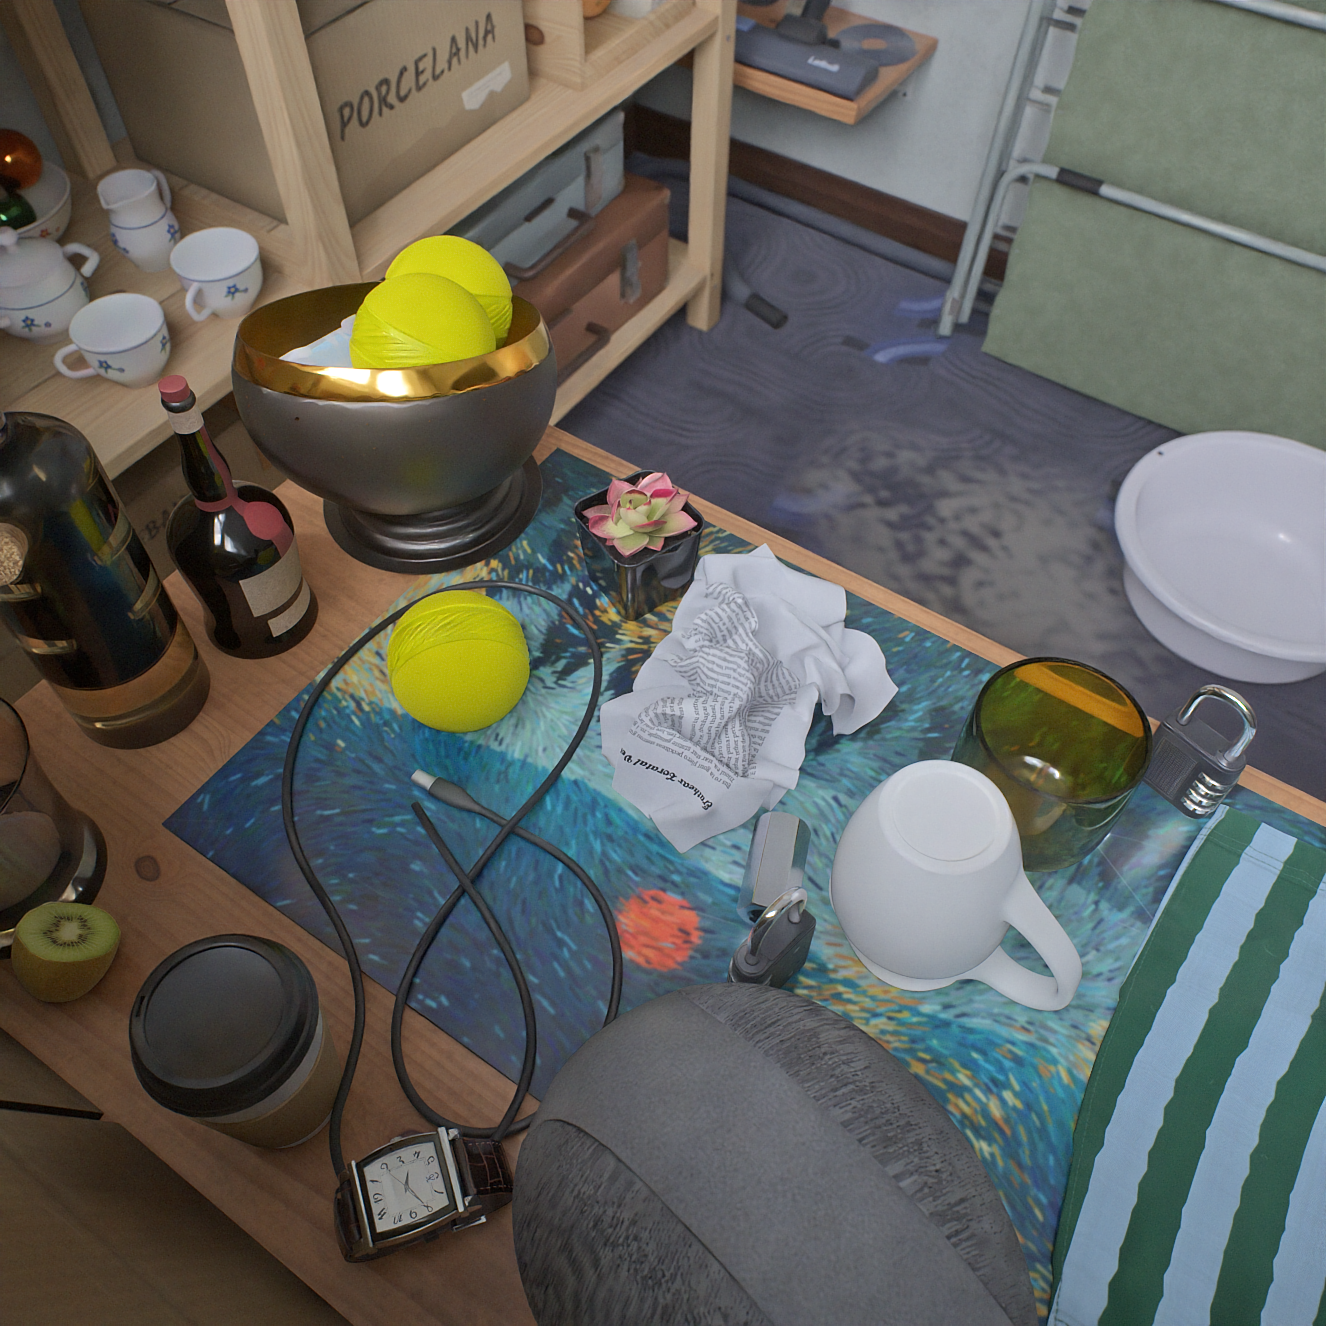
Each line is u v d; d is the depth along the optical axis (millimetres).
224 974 420
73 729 607
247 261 1174
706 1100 376
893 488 1757
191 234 1253
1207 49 1465
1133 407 1817
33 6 1176
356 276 1203
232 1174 479
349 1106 495
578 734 597
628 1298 358
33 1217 355
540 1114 429
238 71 1129
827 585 627
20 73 1256
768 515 1723
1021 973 521
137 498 1160
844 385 1895
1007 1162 480
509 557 674
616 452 1800
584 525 616
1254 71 1450
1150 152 1576
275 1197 474
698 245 1851
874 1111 381
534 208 1530
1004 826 455
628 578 610
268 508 586
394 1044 505
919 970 485
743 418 1847
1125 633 1596
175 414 526
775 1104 374
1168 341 1721
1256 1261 457
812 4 1737
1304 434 1695
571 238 1562
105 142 1309
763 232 2143
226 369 1123
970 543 1692
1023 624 1602
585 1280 368
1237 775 542
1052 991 505
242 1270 422
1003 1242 379
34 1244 340
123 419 1081
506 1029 512
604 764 592
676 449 1805
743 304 1990
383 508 599
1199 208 1584
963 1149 398
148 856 564
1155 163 1581
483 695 559
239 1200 473
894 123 1966
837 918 510
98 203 1286
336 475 571
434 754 595
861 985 524
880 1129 376
